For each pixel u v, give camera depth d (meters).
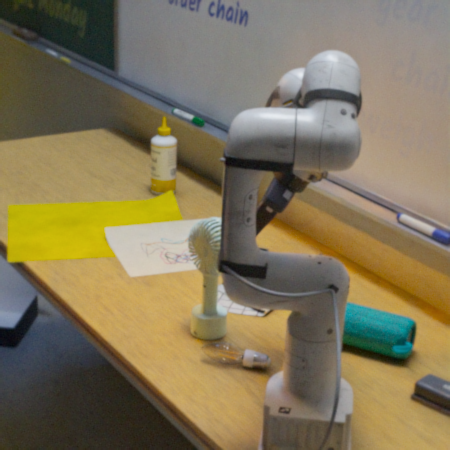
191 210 2.279
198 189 2.416
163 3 2.537
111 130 2.861
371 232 2.009
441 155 1.781
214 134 2.356
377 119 1.911
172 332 1.720
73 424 2.756
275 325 1.759
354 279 1.956
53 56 3.054
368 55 1.901
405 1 1.789
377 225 1.989
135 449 2.656
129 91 2.713
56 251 2.028
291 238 2.144
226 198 1.294
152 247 2.063
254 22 2.206
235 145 1.268
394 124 1.873
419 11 1.763
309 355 1.351
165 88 2.607
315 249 2.091
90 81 3.030
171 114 2.478
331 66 1.282
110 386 2.951
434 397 1.512
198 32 2.416
